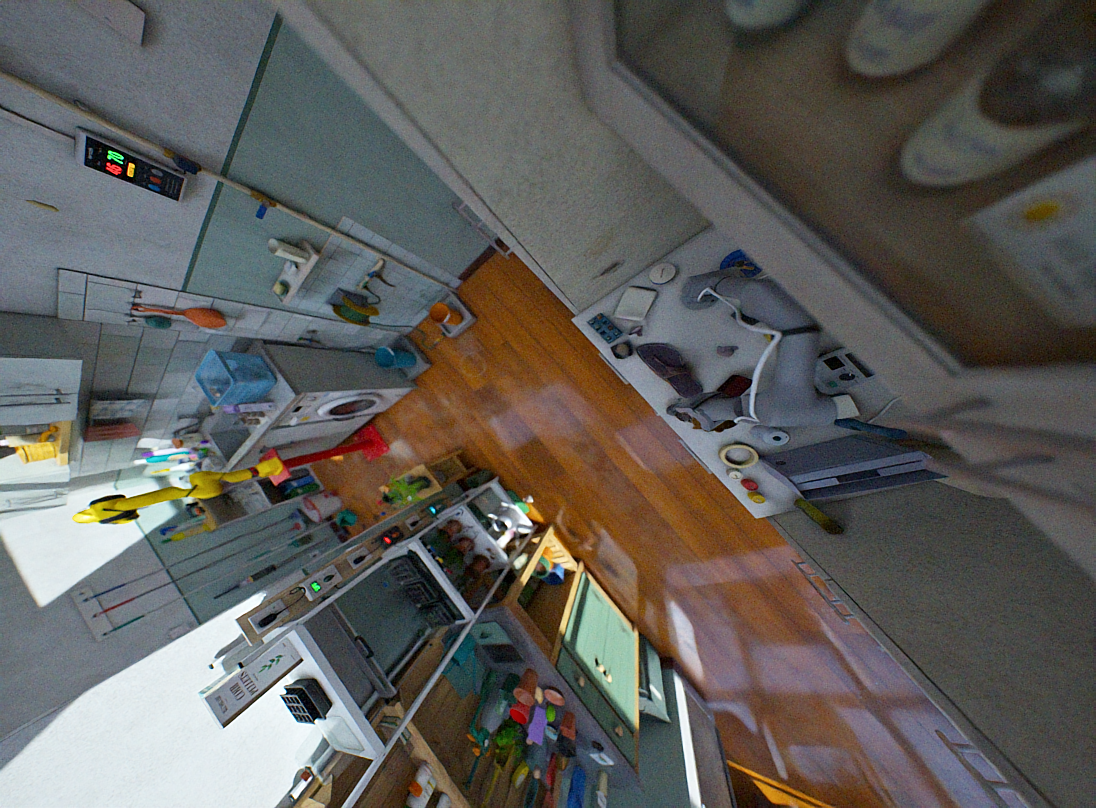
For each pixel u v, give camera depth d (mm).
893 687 1439
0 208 723
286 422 1778
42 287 909
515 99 230
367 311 1555
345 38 160
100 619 1866
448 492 2127
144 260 970
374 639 1239
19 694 1562
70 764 677
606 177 362
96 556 2018
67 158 700
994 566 421
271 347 1555
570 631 1483
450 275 1807
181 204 880
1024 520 459
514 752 1209
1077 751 261
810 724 1640
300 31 152
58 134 658
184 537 2322
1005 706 302
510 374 1941
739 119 209
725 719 1847
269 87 745
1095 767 250
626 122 231
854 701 1523
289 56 714
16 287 880
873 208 192
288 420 1764
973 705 312
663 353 766
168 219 899
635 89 199
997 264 176
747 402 416
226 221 976
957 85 168
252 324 1426
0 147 643
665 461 1651
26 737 664
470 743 1217
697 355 742
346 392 1787
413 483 1760
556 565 1900
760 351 688
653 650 1911
